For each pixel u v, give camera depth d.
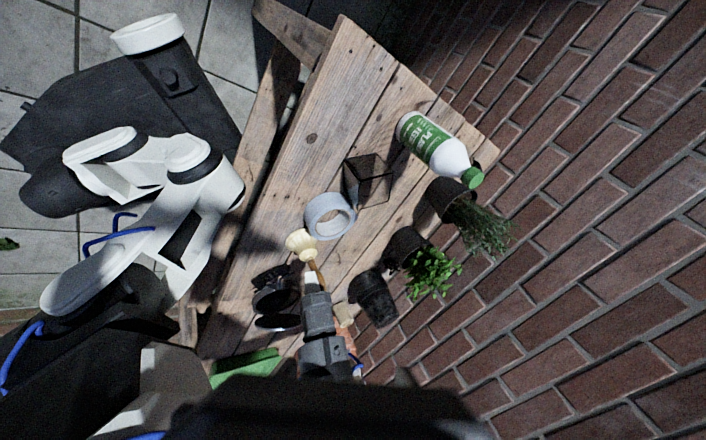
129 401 0.281
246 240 0.526
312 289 0.493
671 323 0.476
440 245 0.870
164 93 0.762
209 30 0.852
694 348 0.450
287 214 0.528
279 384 0.090
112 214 1.127
